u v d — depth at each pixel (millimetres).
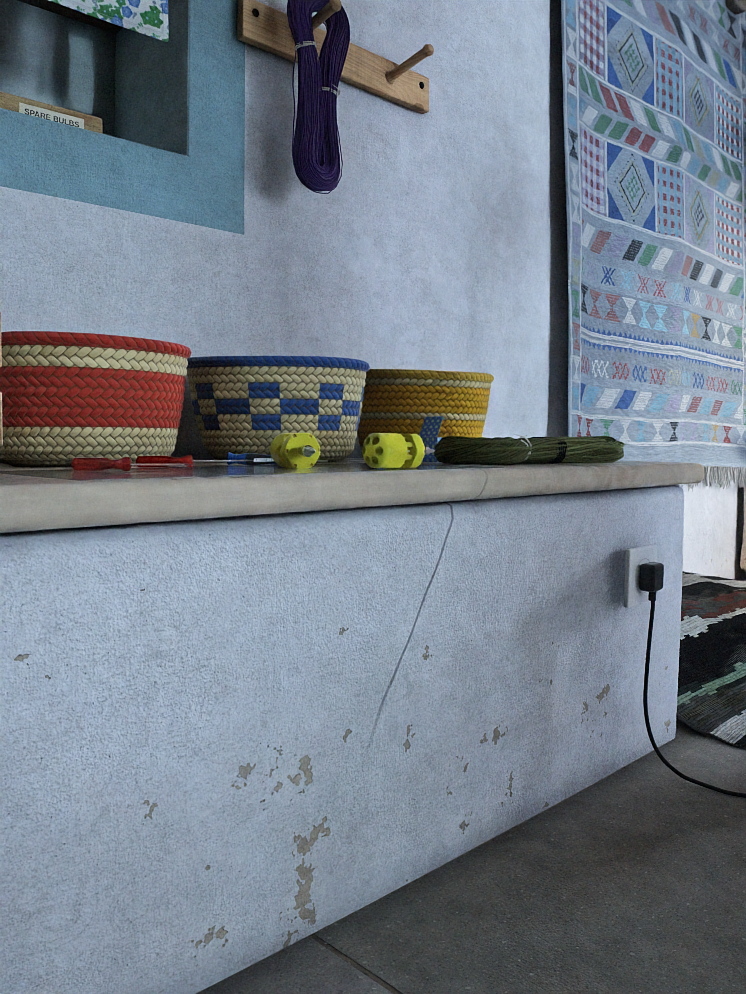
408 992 706
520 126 1873
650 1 2232
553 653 1062
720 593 1987
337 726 803
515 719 1012
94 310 1185
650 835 997
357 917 824
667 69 2300
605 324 2135
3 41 1309
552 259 1987
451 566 909
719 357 2642
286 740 759
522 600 1007
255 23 1324
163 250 1257
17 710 582
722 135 2598
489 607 961
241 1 1309
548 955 758
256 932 744
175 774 677
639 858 941
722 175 2607
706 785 1127
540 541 1027
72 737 612
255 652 728
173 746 674
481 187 1785
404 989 710
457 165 1726
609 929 799
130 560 639
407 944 777
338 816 810
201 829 697
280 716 752
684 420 2461
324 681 788
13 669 579
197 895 697
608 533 1142
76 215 1158
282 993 703
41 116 1167
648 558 1168
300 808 774
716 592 1984
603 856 947
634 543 1197
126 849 647
